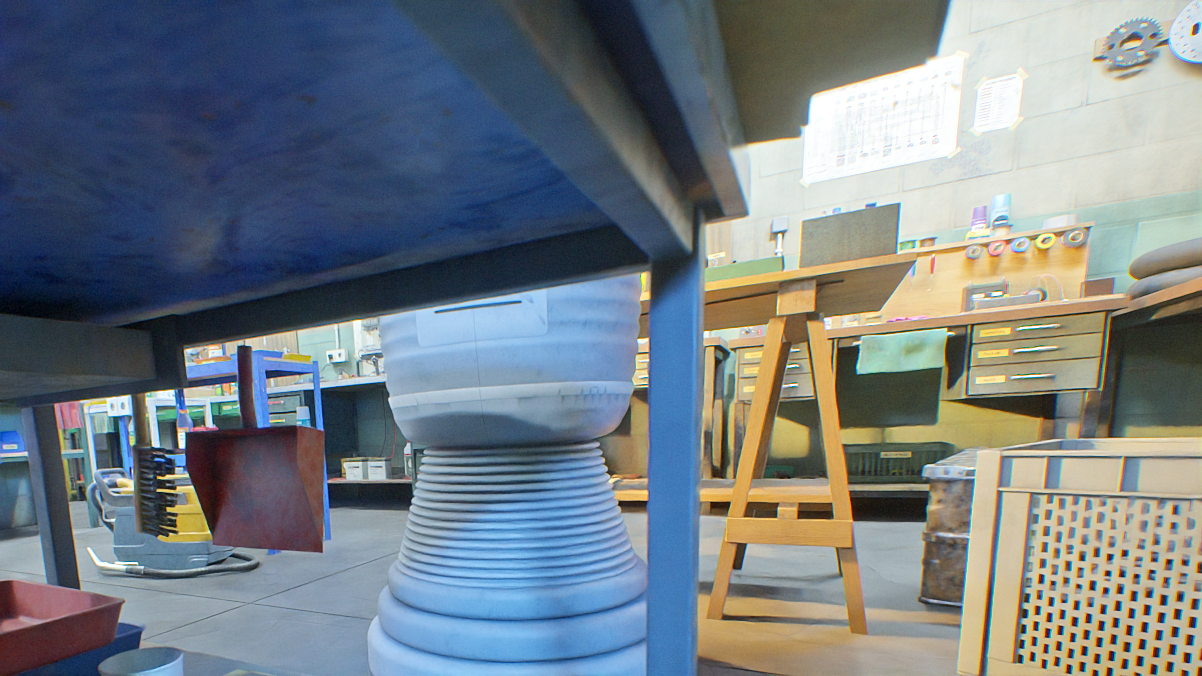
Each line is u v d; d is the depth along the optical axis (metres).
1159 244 2.630
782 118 0.465
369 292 0.690
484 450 1.092
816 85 0.418
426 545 1.153
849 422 3.275
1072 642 1.063
